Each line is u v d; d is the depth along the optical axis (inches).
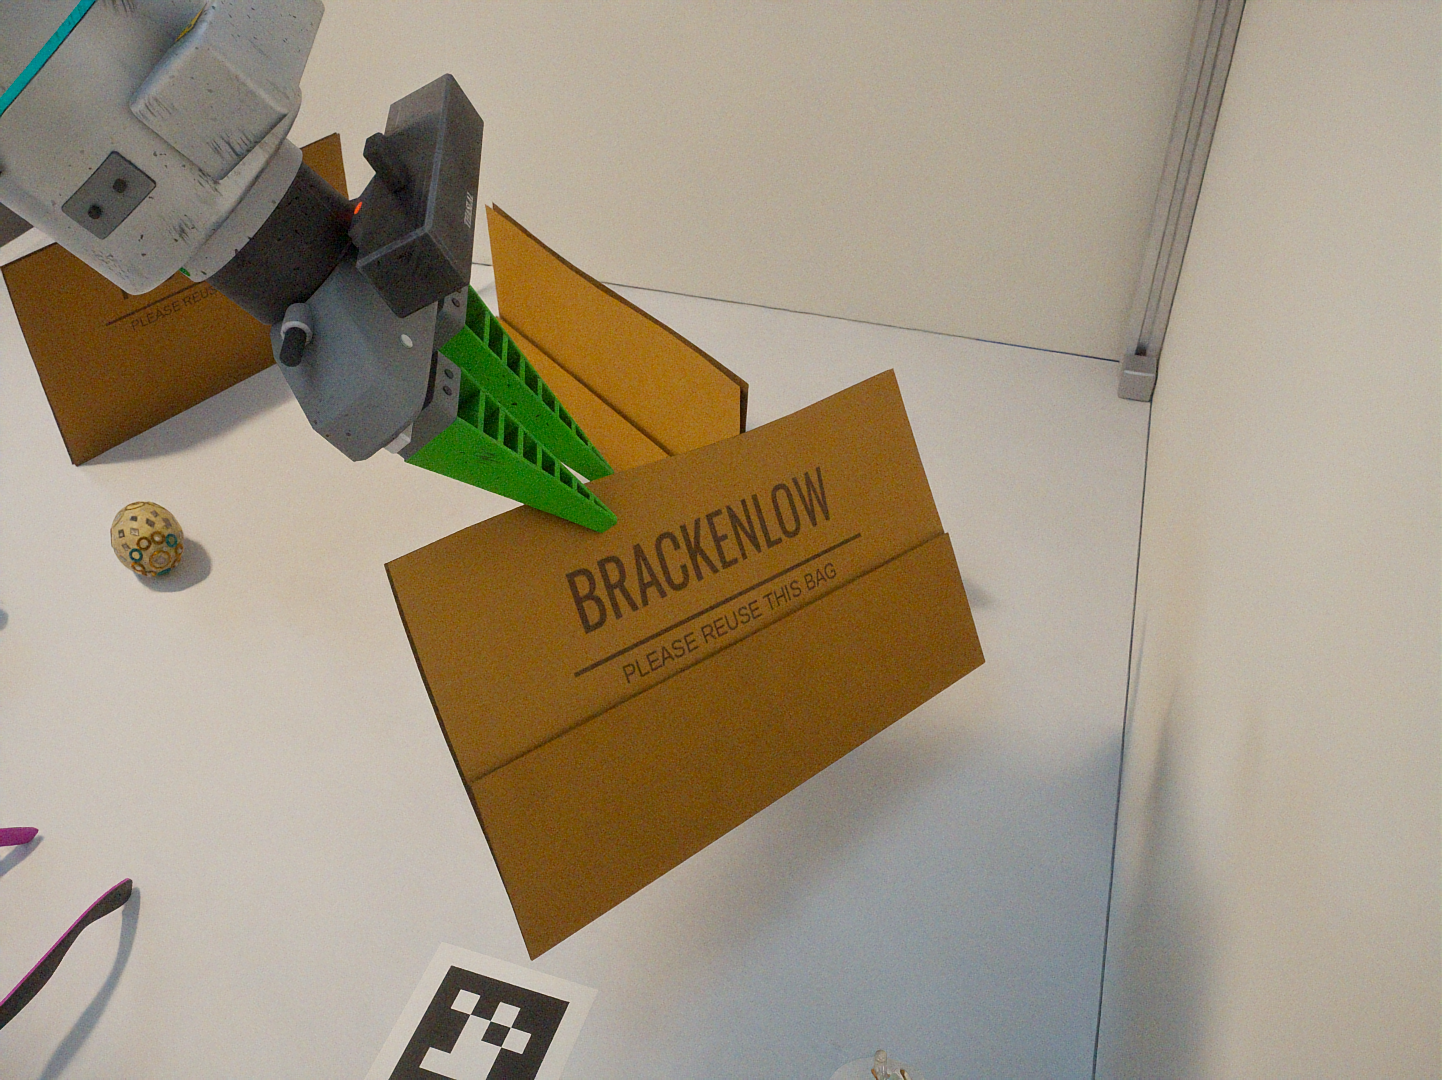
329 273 18.72
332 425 18.49
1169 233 40.53
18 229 82.26
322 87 47.51
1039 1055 24.91
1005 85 40.21
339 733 31.36
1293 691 14.51
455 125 19.41
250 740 31.17
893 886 27.96
